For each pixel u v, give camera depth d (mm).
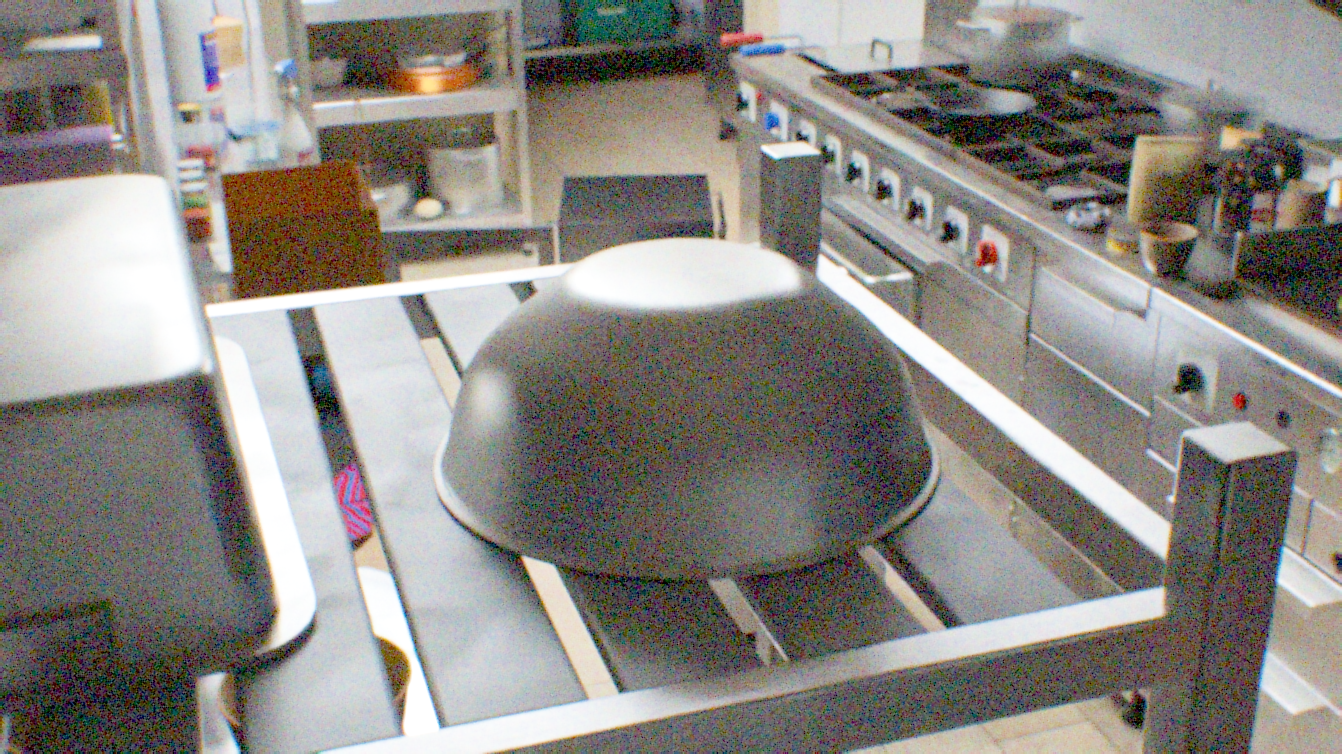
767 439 589
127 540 520
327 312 855
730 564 589
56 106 3315
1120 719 2933
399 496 653
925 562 596
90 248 643
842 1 5340
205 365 529
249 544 543
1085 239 2726
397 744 494
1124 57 3796
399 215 5360
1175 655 566
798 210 927
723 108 6690
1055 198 2886
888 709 533
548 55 7642
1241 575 558
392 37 5500
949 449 3342
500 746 493
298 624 553
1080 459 677
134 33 3719
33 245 648
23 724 1430
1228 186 2584
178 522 524
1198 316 2387
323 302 869
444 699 518
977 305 3117
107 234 660
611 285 635
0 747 500
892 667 531
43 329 558
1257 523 550
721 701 514
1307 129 3152
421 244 3826
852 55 4179
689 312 609
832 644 545
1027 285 2922
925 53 4191
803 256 934
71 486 509
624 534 589
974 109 3511
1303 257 2557
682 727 508
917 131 3361
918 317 3396
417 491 657
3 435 497
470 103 5198
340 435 2071
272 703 517
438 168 5383
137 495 517
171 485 520
